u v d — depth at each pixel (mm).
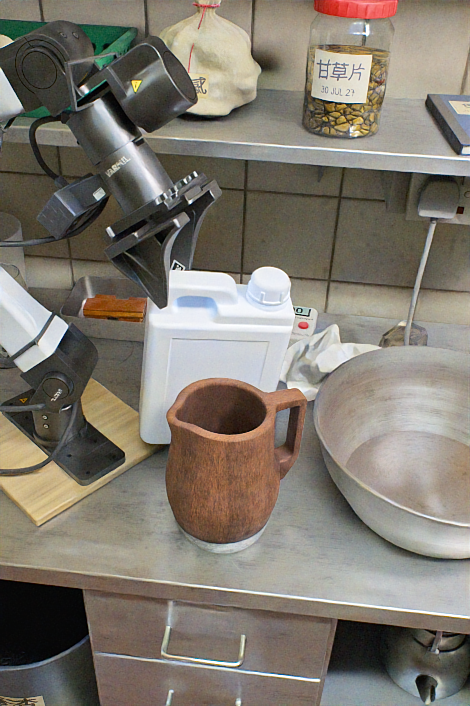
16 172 1128
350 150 800
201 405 771
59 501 822
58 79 607
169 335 744
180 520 765
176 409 713
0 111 641
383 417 952
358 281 1173
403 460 912
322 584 754
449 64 960
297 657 825
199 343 758
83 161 1102
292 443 791
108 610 811
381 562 781
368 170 1059
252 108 919
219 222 1137
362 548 796
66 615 1427
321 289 1190
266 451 722
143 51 606
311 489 868
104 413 954
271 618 785
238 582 752
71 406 862
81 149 1091
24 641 1376
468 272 1141
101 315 1139
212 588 746
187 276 736
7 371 1043
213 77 832
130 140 651
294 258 1161
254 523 751
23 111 638
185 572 760
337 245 1138
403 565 778
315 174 1073
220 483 710
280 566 771
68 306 1137
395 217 1099
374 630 1133
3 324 790
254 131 841
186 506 737
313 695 870
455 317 1193
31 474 856
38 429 879
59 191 702
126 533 801
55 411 836
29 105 630
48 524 808
